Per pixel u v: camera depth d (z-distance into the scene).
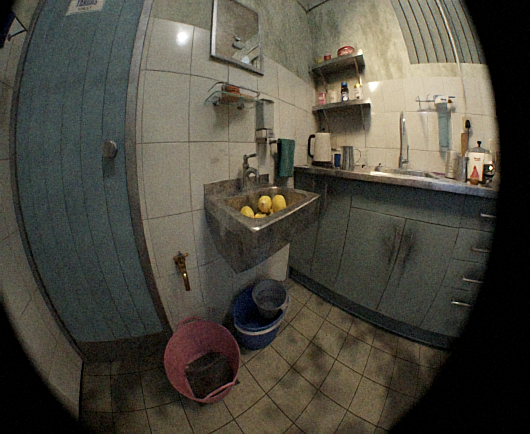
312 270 0.881
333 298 0.751
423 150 0.471
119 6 0.302
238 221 0.393
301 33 1.106
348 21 0.839
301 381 0.327
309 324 0.648
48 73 0.162
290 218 0.429
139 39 0.383
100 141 0.353
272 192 0.743
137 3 0.347
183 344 0.474
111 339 0.301
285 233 0.423
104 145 0.329
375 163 0.860
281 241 0.414
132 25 0.360
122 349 0.323
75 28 0.201
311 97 1.180
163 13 0.443
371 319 0.457
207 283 0.655
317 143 0.964
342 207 0.716
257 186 0.777
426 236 0.254
